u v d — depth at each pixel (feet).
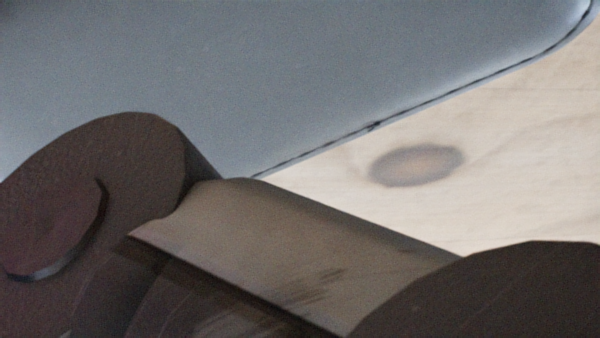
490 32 0.684
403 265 0.253
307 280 0.261
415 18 0.657
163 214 0.300
